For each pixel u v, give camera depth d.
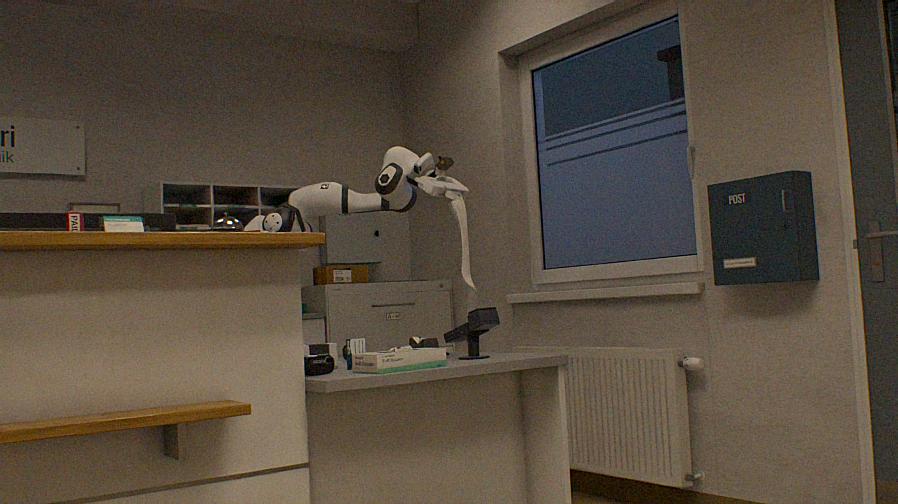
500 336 4.324
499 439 2.543
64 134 3.905
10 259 1.720
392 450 2.322
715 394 3.233
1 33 3.801
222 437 1.954
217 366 1.962
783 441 2.989
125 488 1.816
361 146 4.889
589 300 3.795
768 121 3.031
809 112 2.896
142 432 1.848
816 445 2.882
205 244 1.859
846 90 2.770
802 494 2.926
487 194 4.403
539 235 4.236
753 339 3.092
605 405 3.582
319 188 2.749
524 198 4.348
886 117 2.659
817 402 2.880
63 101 3.942
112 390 1.818
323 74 4.781
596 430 3.629
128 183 4.092
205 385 1.941
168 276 1.912
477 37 4.461
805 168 2.912
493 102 4.354
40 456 1.721
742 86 3.120
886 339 2.667
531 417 2.567
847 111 2.769
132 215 2.130
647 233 3.683
